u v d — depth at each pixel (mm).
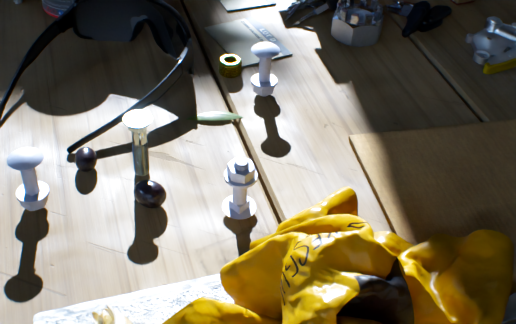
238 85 660
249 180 502
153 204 522
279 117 624
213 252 501
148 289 468
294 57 700
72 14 682
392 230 524
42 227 513
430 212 533
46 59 681
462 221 527
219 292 468
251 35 725
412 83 673
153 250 500
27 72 663
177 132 603
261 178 570
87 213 525
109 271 484
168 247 503
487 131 612
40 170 560
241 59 689
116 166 567
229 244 507
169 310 456
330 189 555
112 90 646
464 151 590
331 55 706
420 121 628
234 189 513
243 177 496
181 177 560
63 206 530
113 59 685
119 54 693
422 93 661
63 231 511
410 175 564
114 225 517
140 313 453
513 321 445
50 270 482
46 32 662
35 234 507
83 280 477
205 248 503
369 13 732
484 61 701
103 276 480
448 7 750
